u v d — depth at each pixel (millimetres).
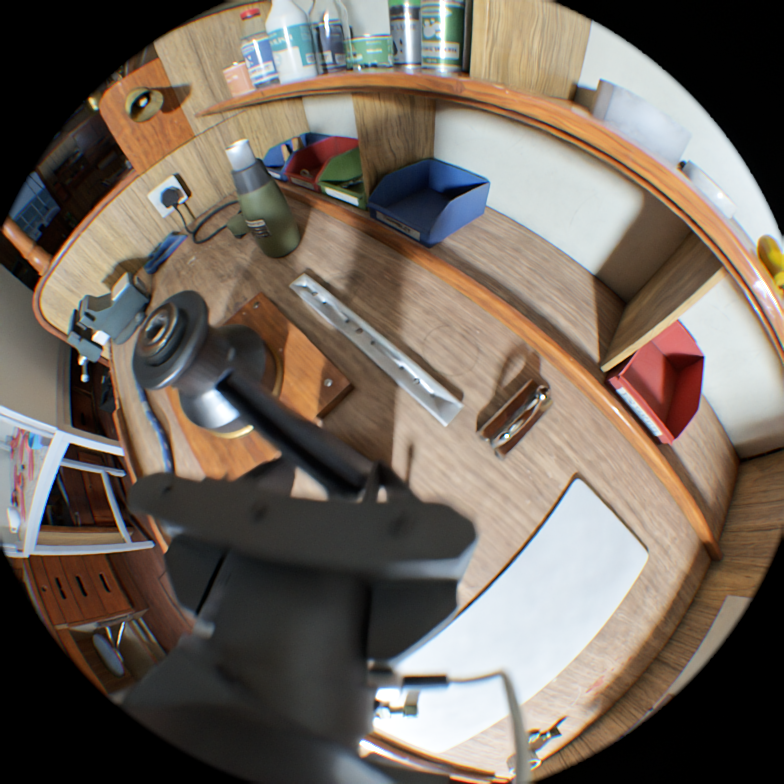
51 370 349
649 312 224
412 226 366
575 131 70
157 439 309
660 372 294
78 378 1230
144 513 51
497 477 273
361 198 410
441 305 353
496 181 375
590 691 133
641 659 131
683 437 257
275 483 115
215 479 73
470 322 341
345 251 402
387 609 61
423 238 381
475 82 79
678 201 53
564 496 253
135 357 175
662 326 183
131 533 1001
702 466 233
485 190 366
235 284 398
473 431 292
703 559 171
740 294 130
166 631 782
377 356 320
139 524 1036
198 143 361
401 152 362
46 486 297
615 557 215
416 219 418
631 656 142
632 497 242
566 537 236
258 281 394
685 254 166
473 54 75
